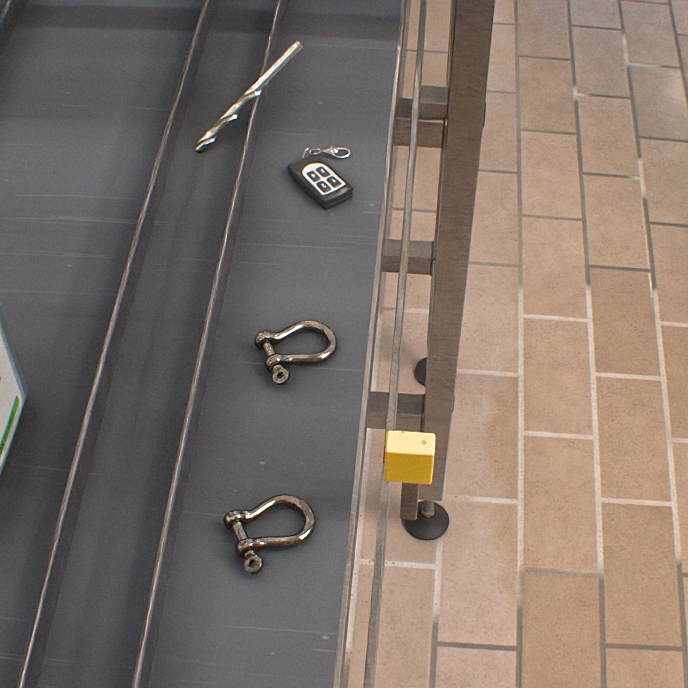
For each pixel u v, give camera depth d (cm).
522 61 264.3
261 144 108.6
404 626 177.9
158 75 115.0
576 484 193.9
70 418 89.4
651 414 202.9
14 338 94.2
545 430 200.7
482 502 191.7
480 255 226.0
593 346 212.2
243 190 102.8
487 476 194.9
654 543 186.9
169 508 80.7
